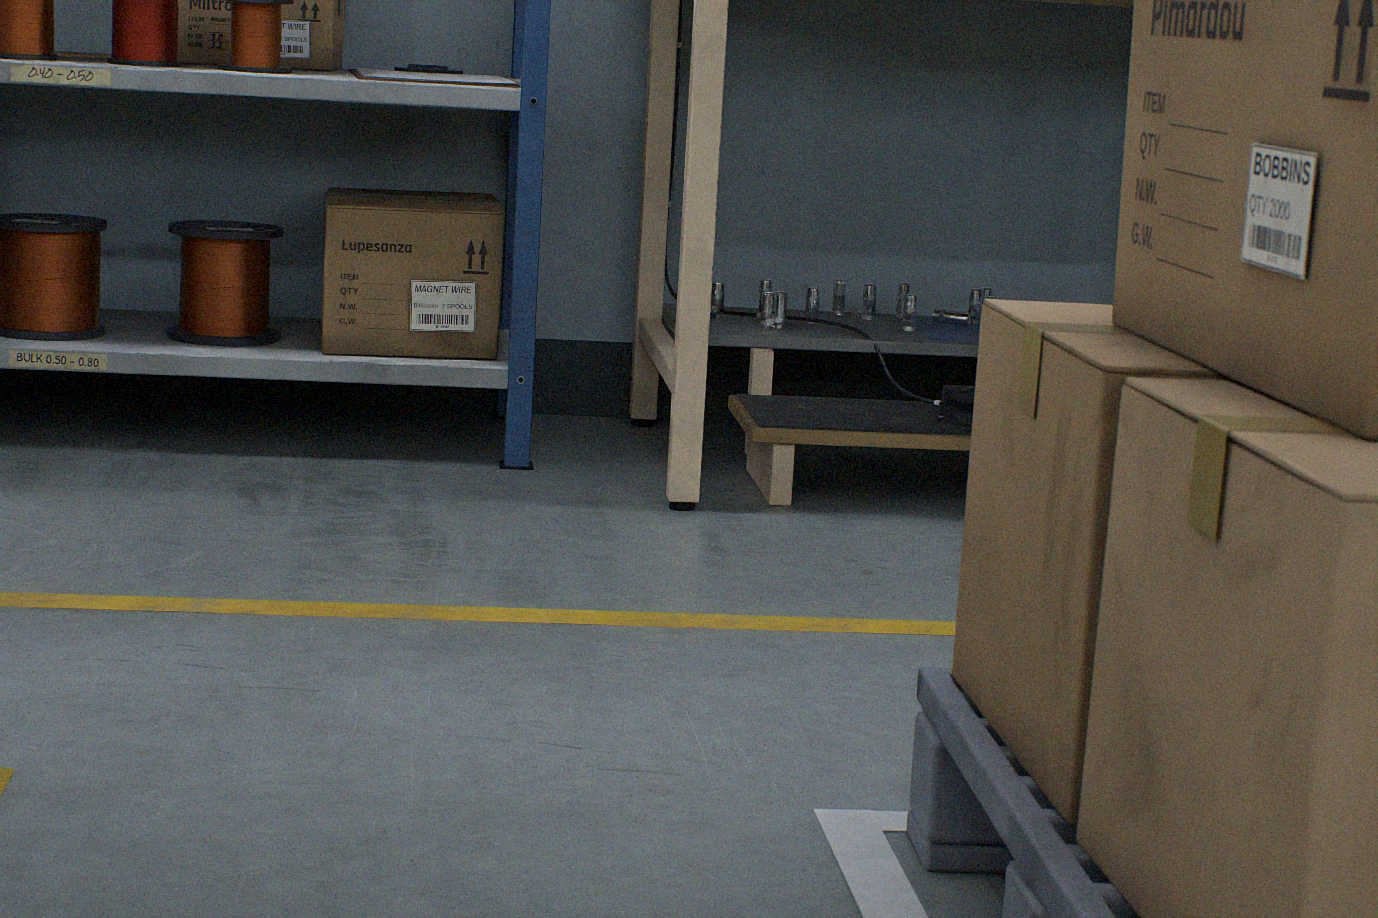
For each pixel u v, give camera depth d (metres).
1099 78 3.850
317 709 2.222
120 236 3.742
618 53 3.767
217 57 3.506
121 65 3.304
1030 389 1.695
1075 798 1.576
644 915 1.767
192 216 3.747
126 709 2.188
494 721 2.217
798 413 3.342
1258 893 1.239
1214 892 1.301
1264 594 1.242
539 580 2.762
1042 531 1.656
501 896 1.788
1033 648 1.673
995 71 3.832
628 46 3.766
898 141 3.837
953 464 3.637
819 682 2.410
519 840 1.909
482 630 2.531
